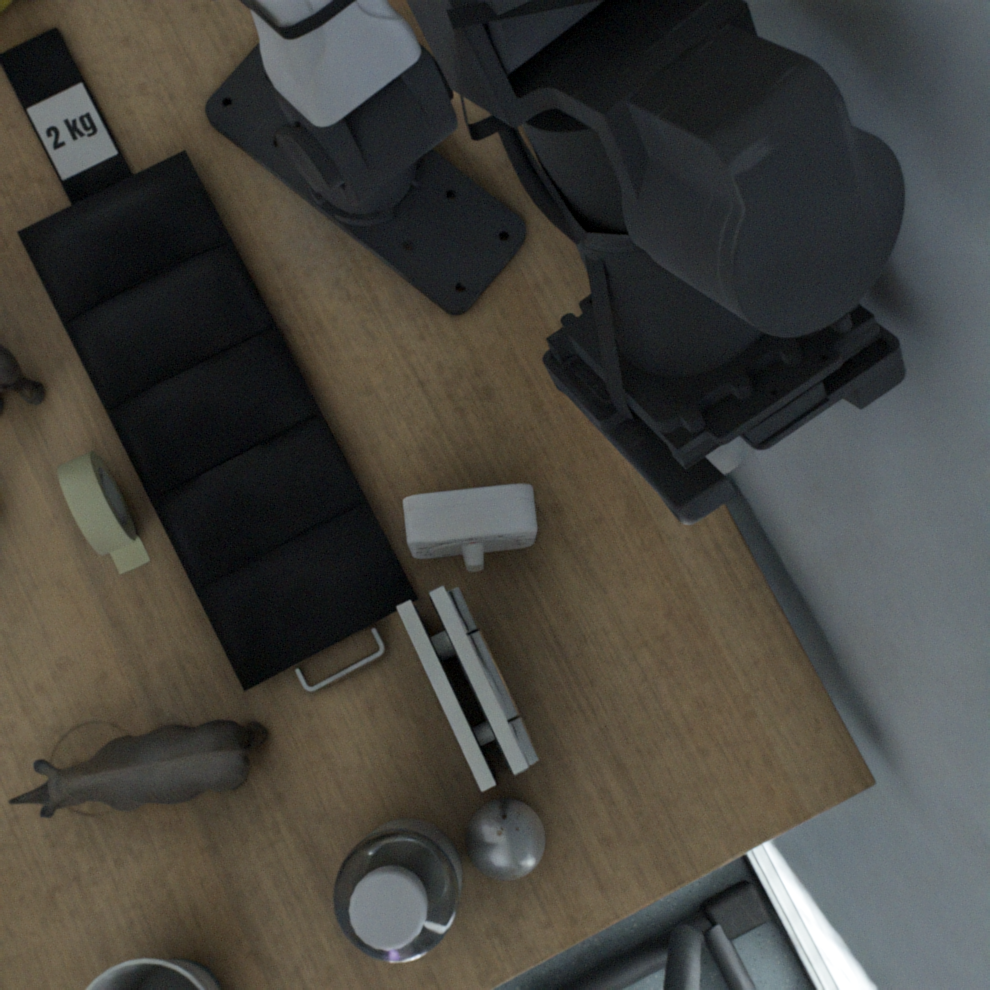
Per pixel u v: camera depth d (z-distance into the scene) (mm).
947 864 789
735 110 350
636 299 454
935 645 631
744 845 779
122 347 795
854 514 651
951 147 411
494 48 383
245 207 838
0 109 848
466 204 828
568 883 775
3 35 856
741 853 778
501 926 771
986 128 389
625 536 807
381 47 667
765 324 377
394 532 807
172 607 799
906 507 583
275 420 797
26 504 808
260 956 768
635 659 795
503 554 805
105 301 809
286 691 791
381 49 668
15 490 809
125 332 796
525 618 799
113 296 809
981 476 499
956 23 378
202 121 847
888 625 682
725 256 363
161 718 788
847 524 668
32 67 847
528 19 370
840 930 1223
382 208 815
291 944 769
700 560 805
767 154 348
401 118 701
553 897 773
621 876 776
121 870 775
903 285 485
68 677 792
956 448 508
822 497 685
